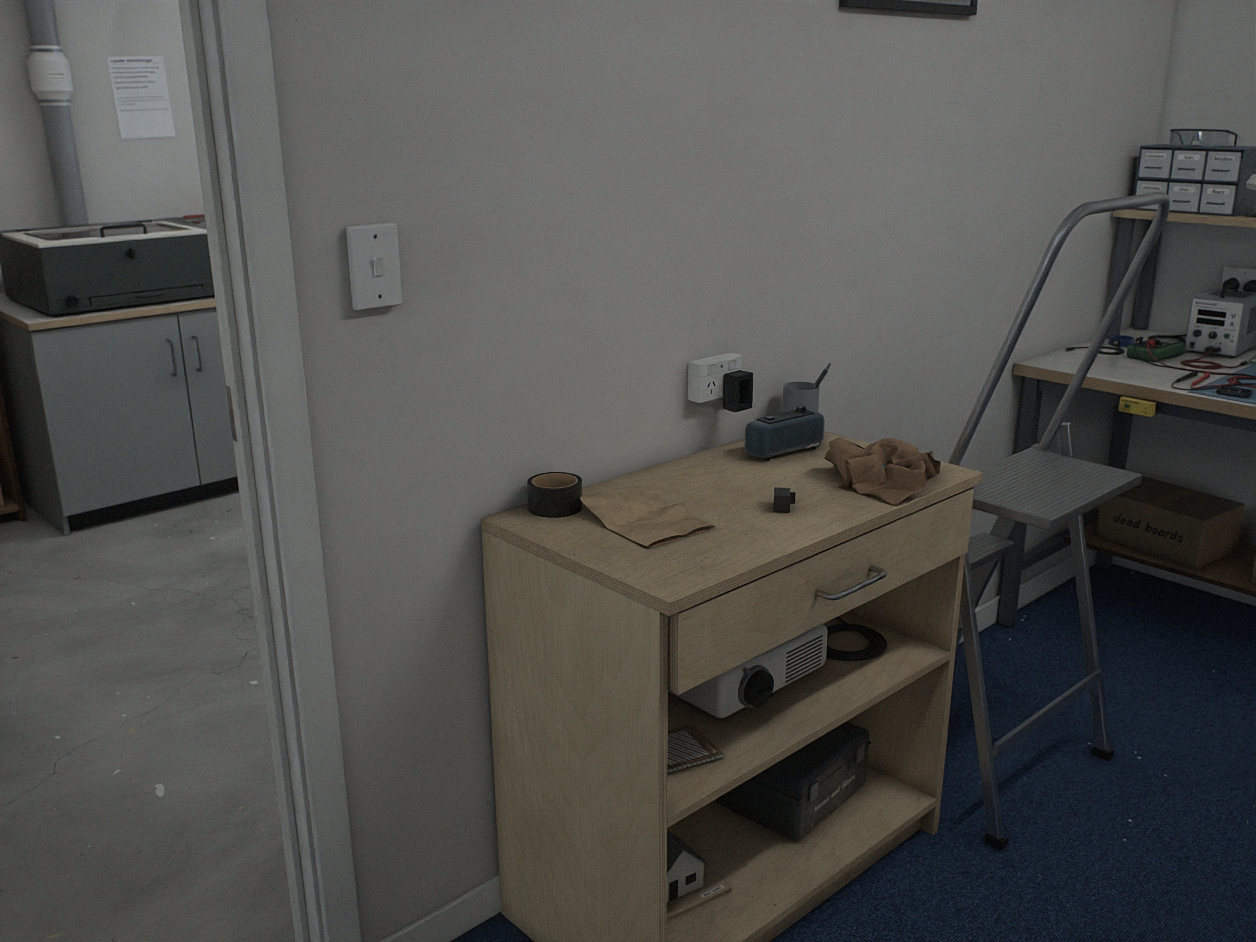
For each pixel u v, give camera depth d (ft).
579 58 5.744
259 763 8.293
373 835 6.013
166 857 7.276
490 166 5.529
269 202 4.762
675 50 6.173
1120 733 8.632
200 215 14.231
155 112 14.299
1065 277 9.872
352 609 5.584
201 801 7.851
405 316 5.399
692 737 6.045
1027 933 6.588
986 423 9.518
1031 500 7.016
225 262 4.866
